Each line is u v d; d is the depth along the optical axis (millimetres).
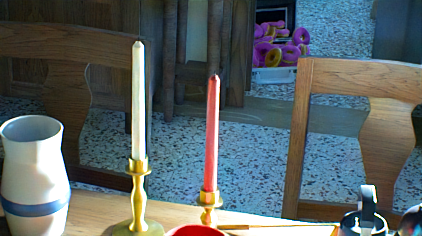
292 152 1898
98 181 2036
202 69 3622
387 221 1909
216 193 1413
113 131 3527
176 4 3400
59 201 1434
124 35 1913
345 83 1846
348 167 3320
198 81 3507
